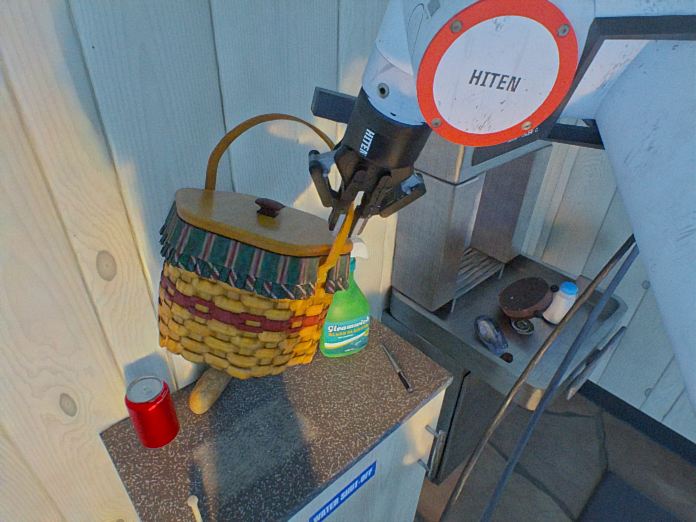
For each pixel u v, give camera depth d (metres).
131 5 0.516
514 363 1.034
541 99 0.231
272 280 0.455
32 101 0.493
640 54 0.218
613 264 0.304
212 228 0.453
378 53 0.345
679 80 0.200
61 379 0.667
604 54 0.220
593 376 1.883
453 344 1.052
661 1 0.214
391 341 0.958
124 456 0.721
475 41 0.209
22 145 0.505
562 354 1.062
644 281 1.589
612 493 1.583
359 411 0.806
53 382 0.661
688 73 0.199
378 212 0.487
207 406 0.780
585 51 0.217
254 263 0.455
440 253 1.004
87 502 0.812
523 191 1.162
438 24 0.212
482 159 0.921
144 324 0.723
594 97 0.237
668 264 0.187
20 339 0.600
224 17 0.593
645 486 1.618
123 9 0.512
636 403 1.780
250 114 0.683
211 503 0.663
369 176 0.441
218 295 0.474
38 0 0.459
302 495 0.677
